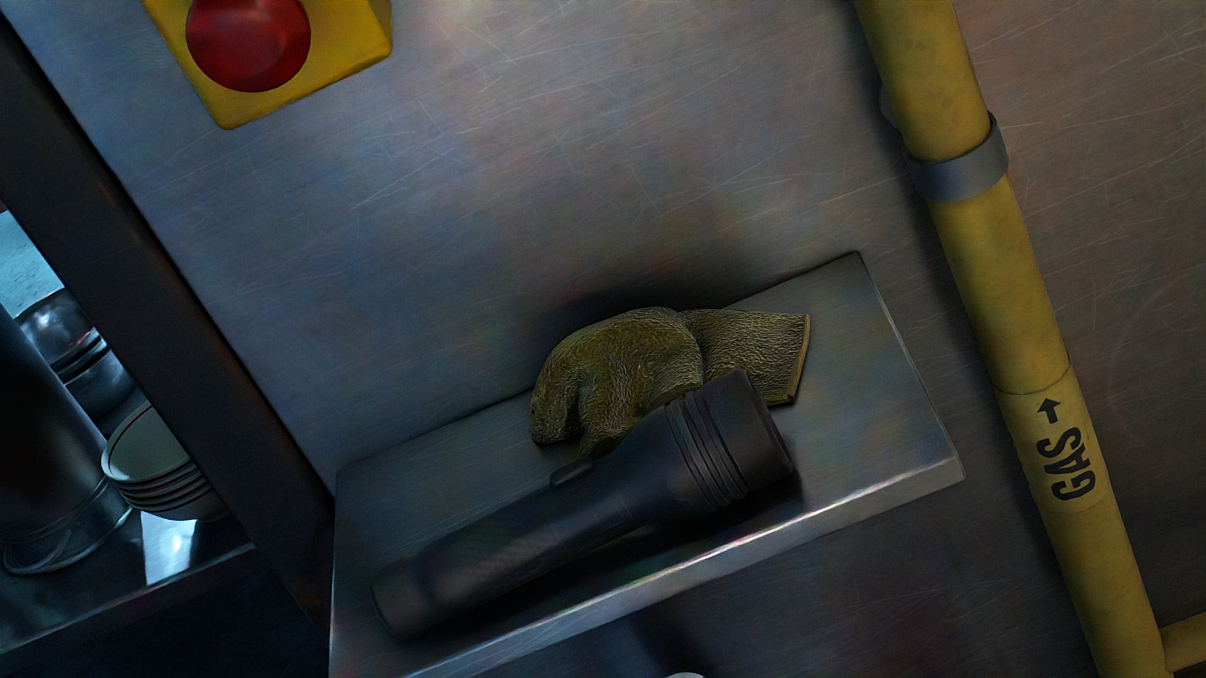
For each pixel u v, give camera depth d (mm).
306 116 665
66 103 652
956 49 602
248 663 1924
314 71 602
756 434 599
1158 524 829
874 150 699
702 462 602
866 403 642
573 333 695
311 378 732
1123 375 776
